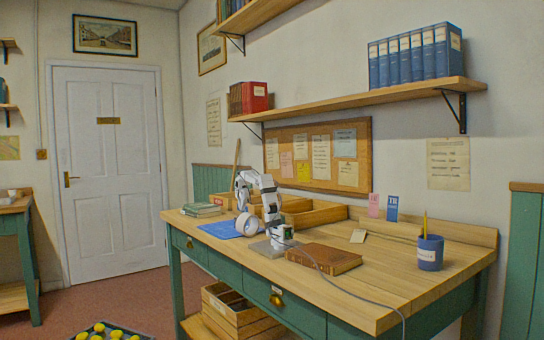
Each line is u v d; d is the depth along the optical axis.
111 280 3.080
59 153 2.836
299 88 1.877
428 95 1.193
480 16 1.047
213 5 2.699
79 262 2.969
